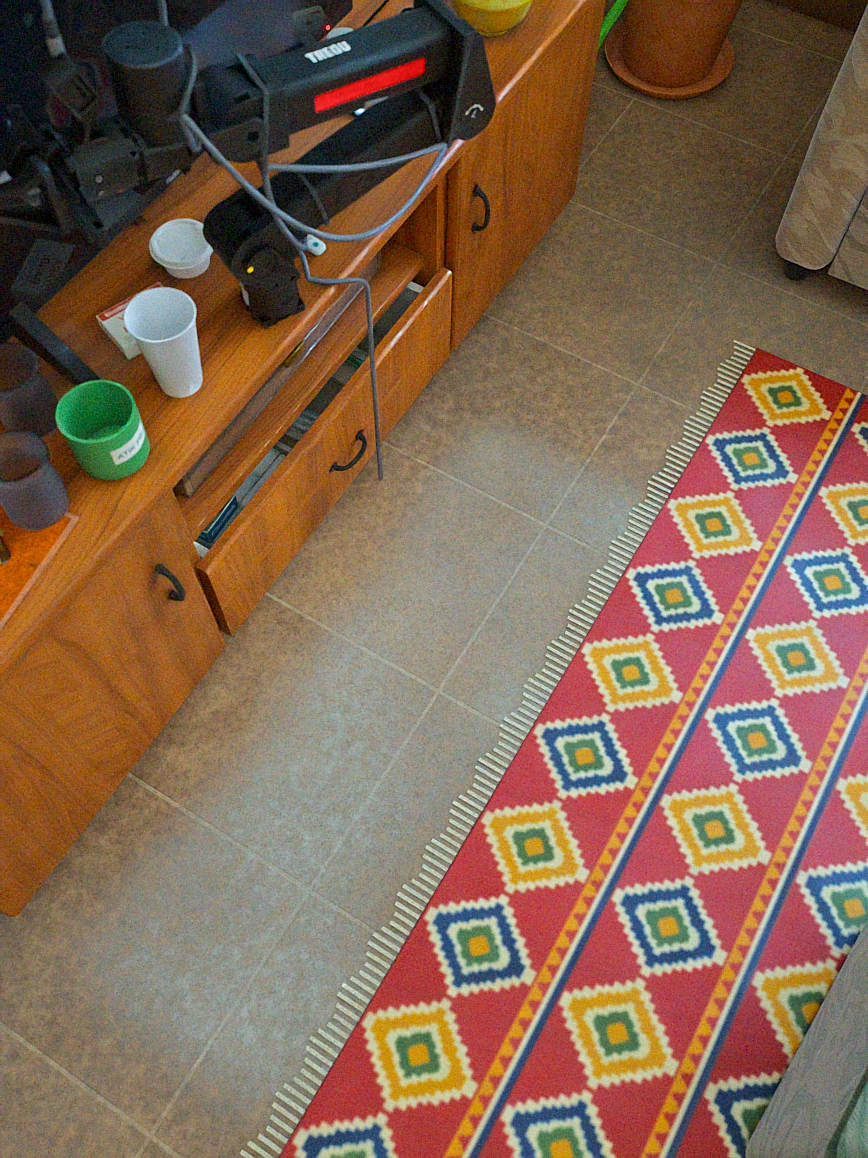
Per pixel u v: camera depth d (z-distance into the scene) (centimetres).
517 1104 123.5
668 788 141.9
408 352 148.3
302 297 114.5
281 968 130.9
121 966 130.8
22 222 86.2
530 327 181.5
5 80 89.3
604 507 164.0
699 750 144.5
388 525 162.0
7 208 85.7
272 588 156.5
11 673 97.8
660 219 194.3
